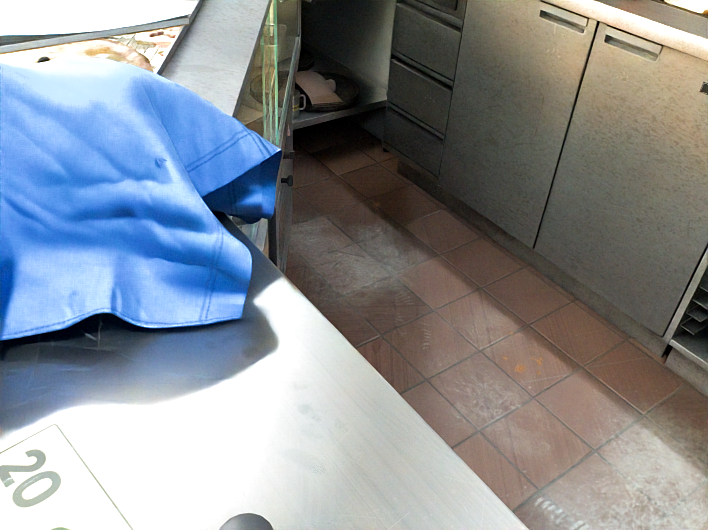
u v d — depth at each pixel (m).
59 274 0.353
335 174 2.651
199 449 0.307
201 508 0.284
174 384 0.337
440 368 1.849
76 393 0.329
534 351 1.923
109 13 0.758
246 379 0.342
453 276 2.178
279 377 0.345
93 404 0.324
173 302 0.375
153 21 0.745
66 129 0.325
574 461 1.628
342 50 2.924
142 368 0.344
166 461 0.301
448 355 1.890
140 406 0.324
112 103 0.331
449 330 1.973
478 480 0.303
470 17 1.987
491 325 2.000
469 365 1.863
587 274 1.940
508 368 1.863
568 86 1.781
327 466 0.304
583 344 1.959
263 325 0.374
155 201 0.350
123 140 0.333
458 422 1.701
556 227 1.979
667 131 1.593
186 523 0.278
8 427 0.310
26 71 0.324
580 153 1.820
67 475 0.292
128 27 0.731
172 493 0.288
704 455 1.668
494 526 0.285
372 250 2.264
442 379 1.815
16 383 0.331
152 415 0.321
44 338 0.357
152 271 0.371
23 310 0.344
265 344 0.363
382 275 2.159
